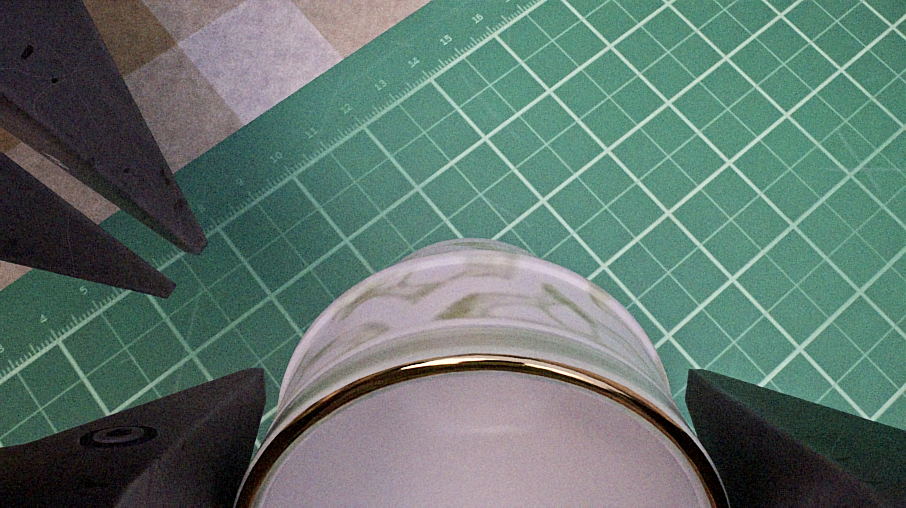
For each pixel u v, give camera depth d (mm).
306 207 217
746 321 209
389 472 155
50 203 94
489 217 217
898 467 78
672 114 230
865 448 84
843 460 80
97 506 69
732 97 232
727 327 209
